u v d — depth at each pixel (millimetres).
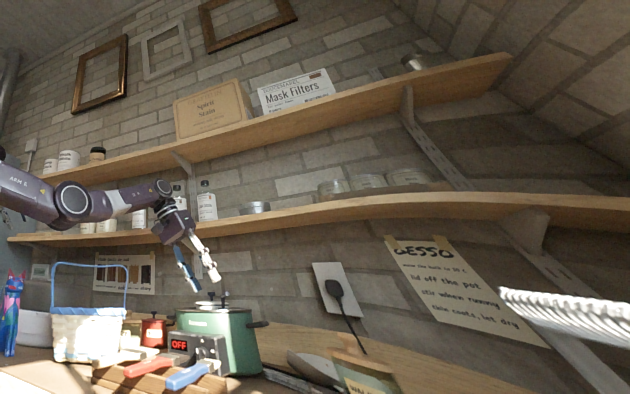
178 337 621
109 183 1433
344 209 664
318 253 781
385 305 665
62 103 2022
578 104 610
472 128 721
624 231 574
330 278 715
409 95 713
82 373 549
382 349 630
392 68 882
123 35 1908
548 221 533
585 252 593
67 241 1201
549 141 663
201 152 1101
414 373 603
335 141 894
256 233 917
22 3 2047
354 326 677
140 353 544
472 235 647
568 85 605
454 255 646
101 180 1408
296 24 1193
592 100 590
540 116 679
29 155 1931
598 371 192
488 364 586
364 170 805
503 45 665
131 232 997
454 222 666
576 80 591
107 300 1120
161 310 975
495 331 593
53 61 2398
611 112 580
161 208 804
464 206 573
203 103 1098
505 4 623
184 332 629
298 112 846
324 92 839
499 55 624
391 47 912
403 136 786
